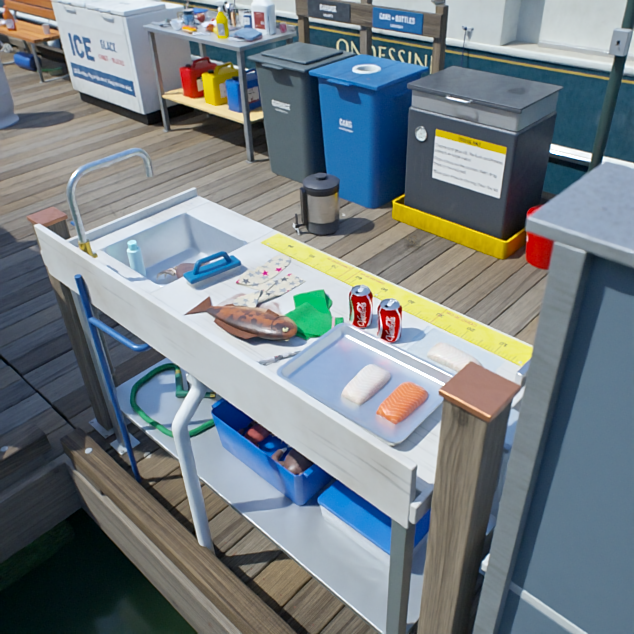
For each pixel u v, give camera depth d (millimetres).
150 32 5195
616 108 3875
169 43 5614
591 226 753
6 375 3021
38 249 4005
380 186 4237
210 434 2291
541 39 4207
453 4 4299
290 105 4365
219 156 5164
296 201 4450
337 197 3929
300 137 4452
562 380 888
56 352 3153
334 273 1983
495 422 1055
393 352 1632
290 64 4192
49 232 1994
